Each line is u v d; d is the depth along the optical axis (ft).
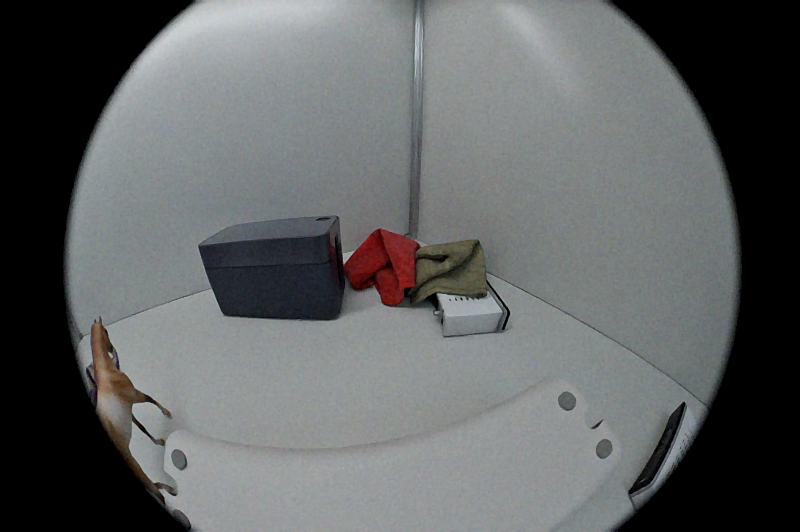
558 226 1.044
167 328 0.737
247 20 0.399
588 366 0.699
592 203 0.822
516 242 1.325
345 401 0.651
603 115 0.555
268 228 0.976
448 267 1.120
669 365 0.391
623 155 0.560
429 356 0.868
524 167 1.115
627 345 0.714
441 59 1.227
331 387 0.699
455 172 1.588
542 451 0.206
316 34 0.831
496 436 0.255
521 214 1.238
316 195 1.514
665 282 0.484
